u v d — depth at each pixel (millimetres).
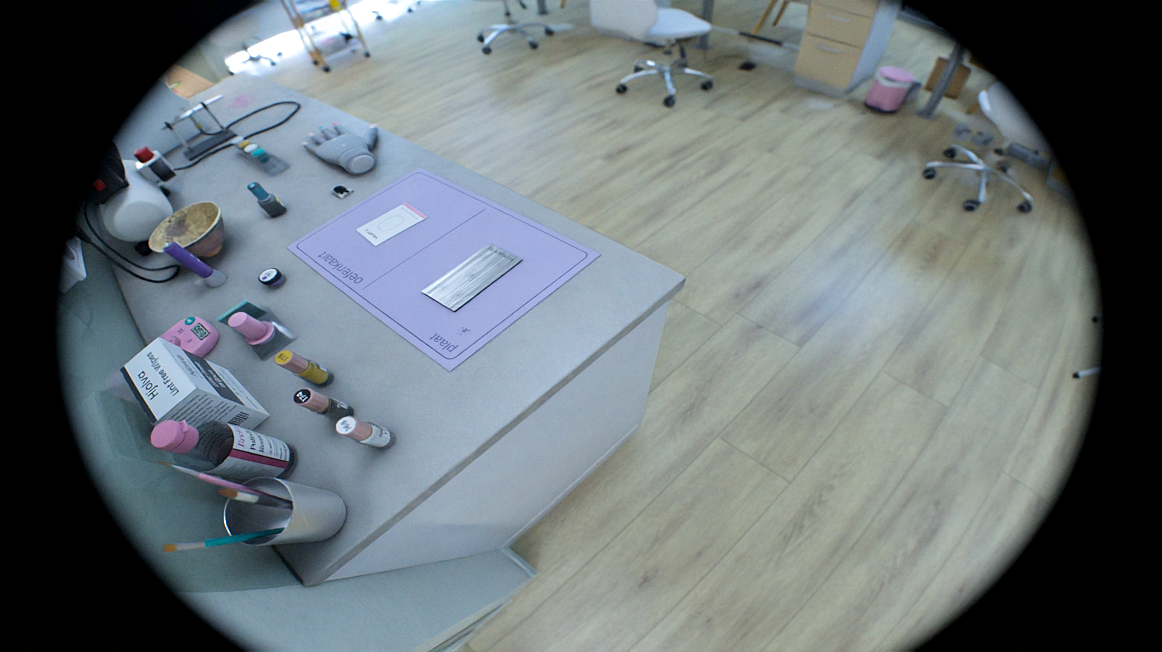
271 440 416
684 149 2079
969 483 1141
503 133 2266
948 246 1639
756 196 1859
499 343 509
